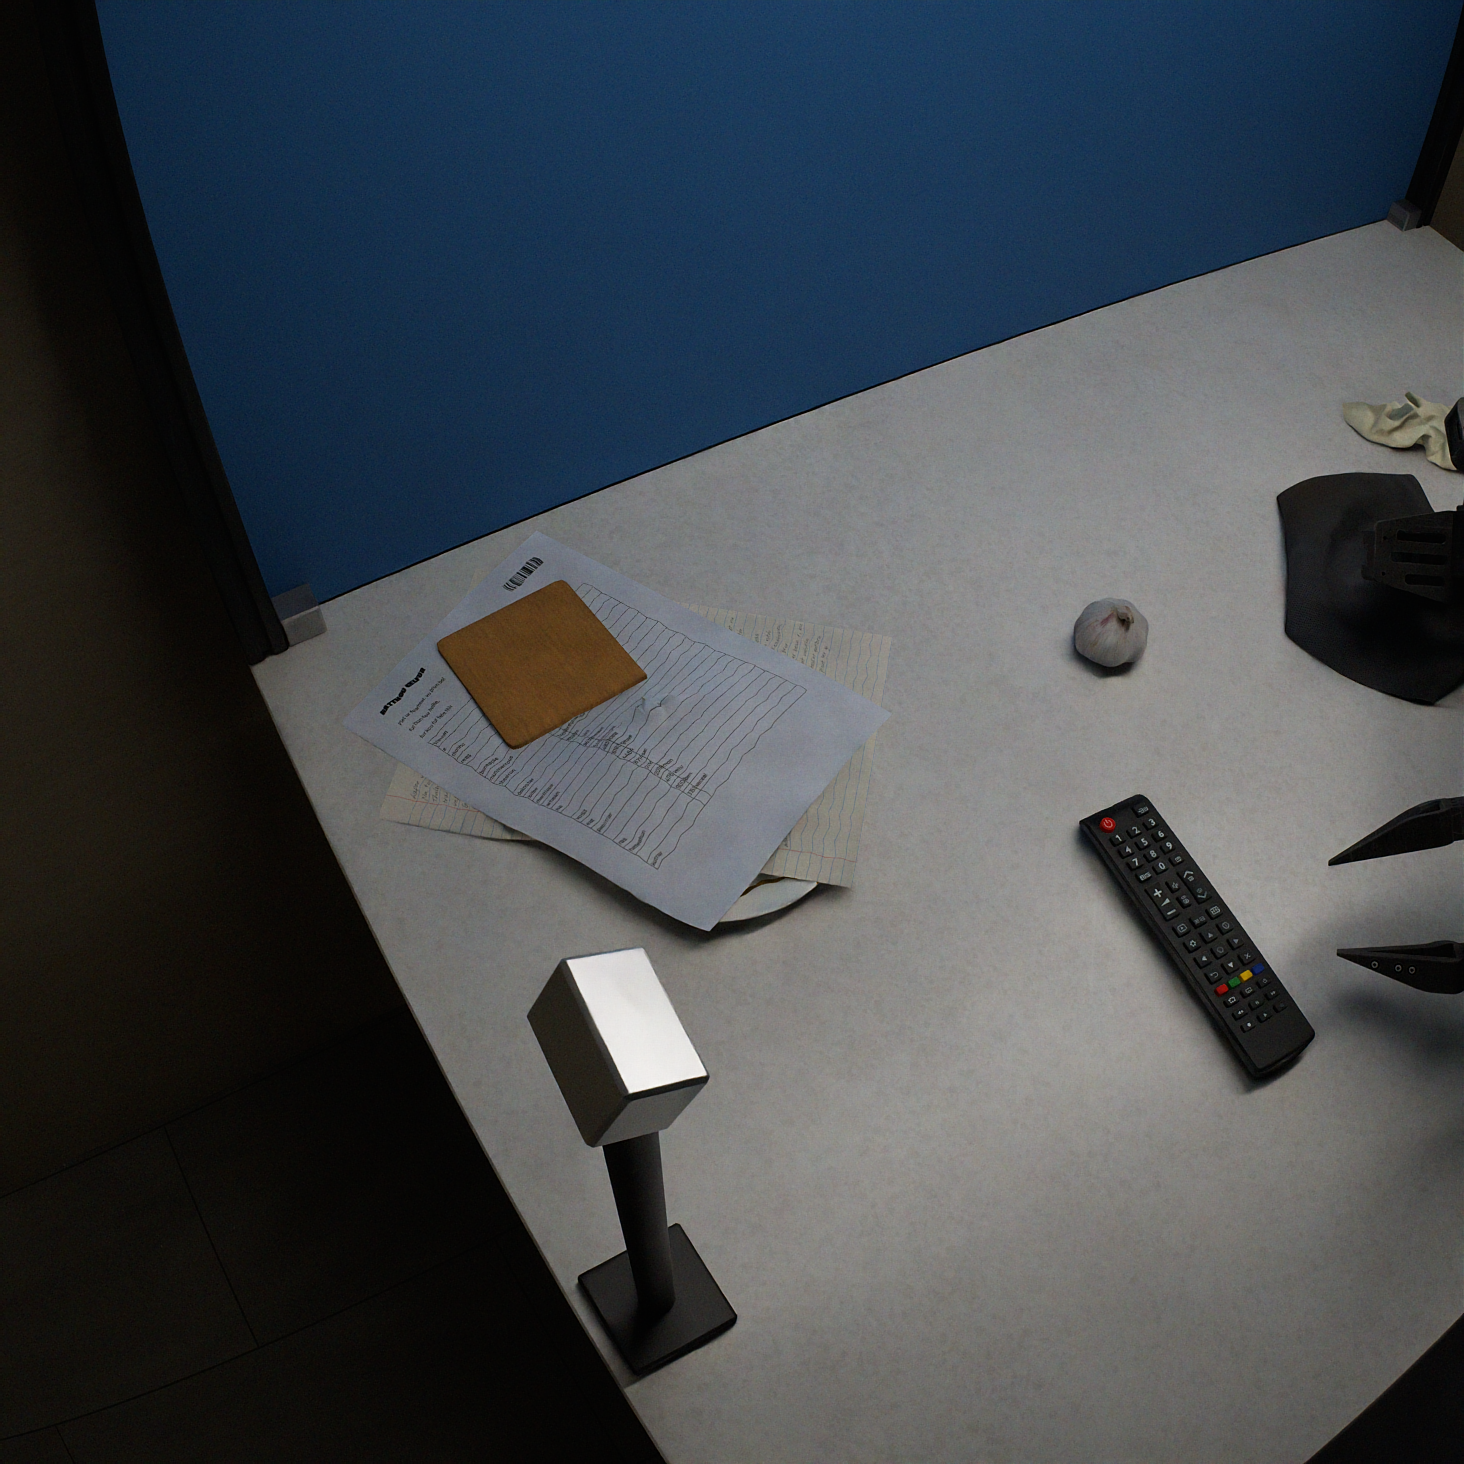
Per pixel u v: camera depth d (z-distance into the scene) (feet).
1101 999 2.379
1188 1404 1.909
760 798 2.551
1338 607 2.994
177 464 2.293
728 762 2.591
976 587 2.995
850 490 3.173
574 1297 2.019
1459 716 2.819
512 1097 2.230
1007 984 2.395
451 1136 4.679
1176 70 3.081
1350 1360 1.936
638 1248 1.565
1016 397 3.420
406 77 2.073
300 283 2.272
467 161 2.276
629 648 2.845
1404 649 2.928
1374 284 3.921
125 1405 3.902
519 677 2.771
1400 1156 2.175
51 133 1.959
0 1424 3.728
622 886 2.431
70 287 2.218
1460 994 2.382
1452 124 3.806
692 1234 2.095
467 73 2.133
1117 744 2.738
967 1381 1.947
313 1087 4.761
